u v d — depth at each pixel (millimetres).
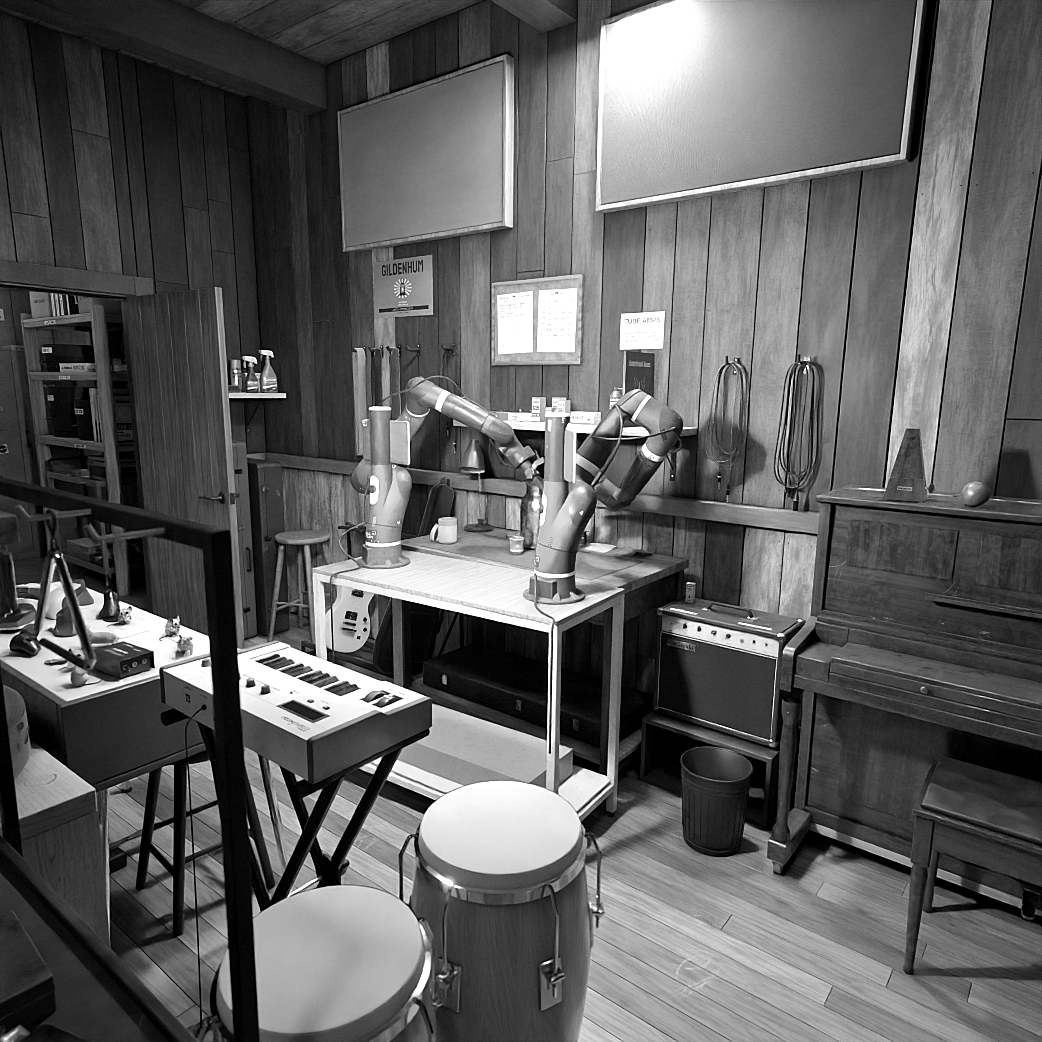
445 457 4005
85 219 4023
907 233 2511
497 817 1410
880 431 2646
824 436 2767
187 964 2030
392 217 3924
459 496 3979
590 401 3381
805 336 2759
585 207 3259
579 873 1349
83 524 6901
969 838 1881
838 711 2467
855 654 2228
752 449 2943
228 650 716
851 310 2650
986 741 2207
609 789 2676
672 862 2480
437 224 3735
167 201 4342
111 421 5275
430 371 3982
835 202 2635
